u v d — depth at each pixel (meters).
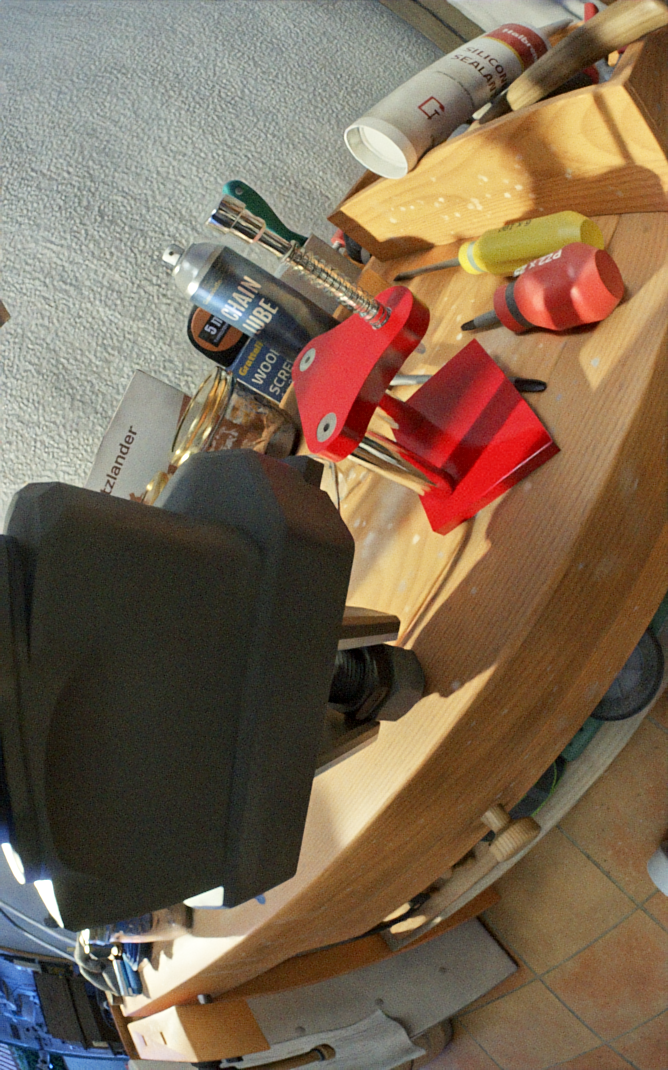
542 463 0.144
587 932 0.500
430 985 0.486
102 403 0.449
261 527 0.075
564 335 0.155
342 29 0.316
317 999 0.417
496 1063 0.346
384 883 0.192
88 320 0.401
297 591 0.077
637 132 0.086
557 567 0.128
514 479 0.149
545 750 0.210
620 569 0.155
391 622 0.140
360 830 0.144
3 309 0.152
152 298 0.427
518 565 0.140
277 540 0.073
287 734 0.077
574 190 0.147
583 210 0.157
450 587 0.161
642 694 0.356
